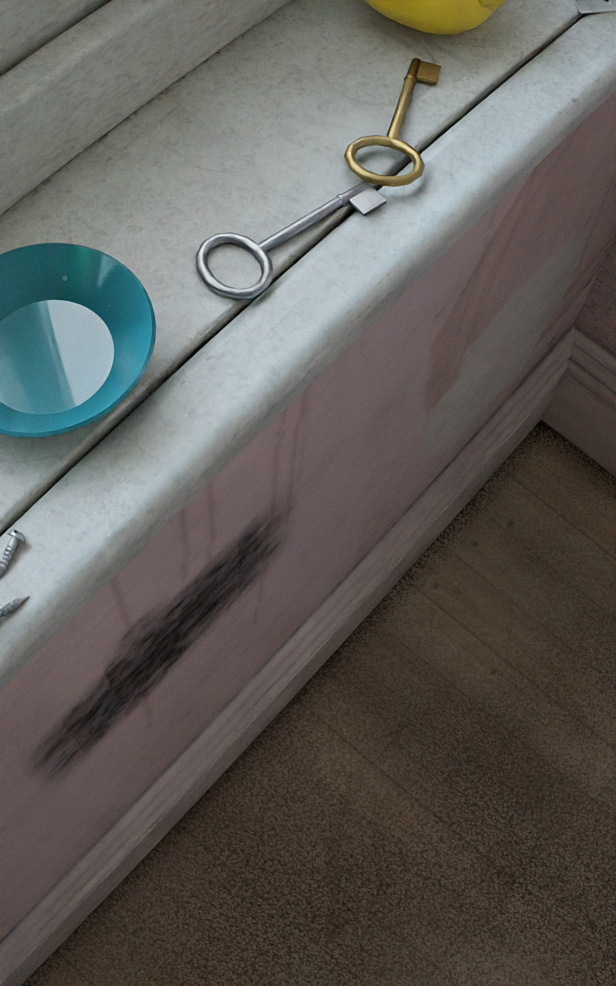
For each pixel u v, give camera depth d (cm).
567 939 111.2
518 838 115.8
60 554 38.1
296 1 50.1
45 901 93.9
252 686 103.3
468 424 107.5
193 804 115.0
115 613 56.3
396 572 120.1
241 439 41.2
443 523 125.1
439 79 48.3
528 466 134.4
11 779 60.9
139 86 45.2
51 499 39.0
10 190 43.0
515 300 86.0
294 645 105.4
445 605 126.5
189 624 70.5
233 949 109.7
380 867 114.0
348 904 112.2
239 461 56.3
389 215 44.8
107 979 107.6
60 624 38.5
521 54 49.4
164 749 92.6
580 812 117.1
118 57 42.5
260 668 103.9
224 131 46.3
